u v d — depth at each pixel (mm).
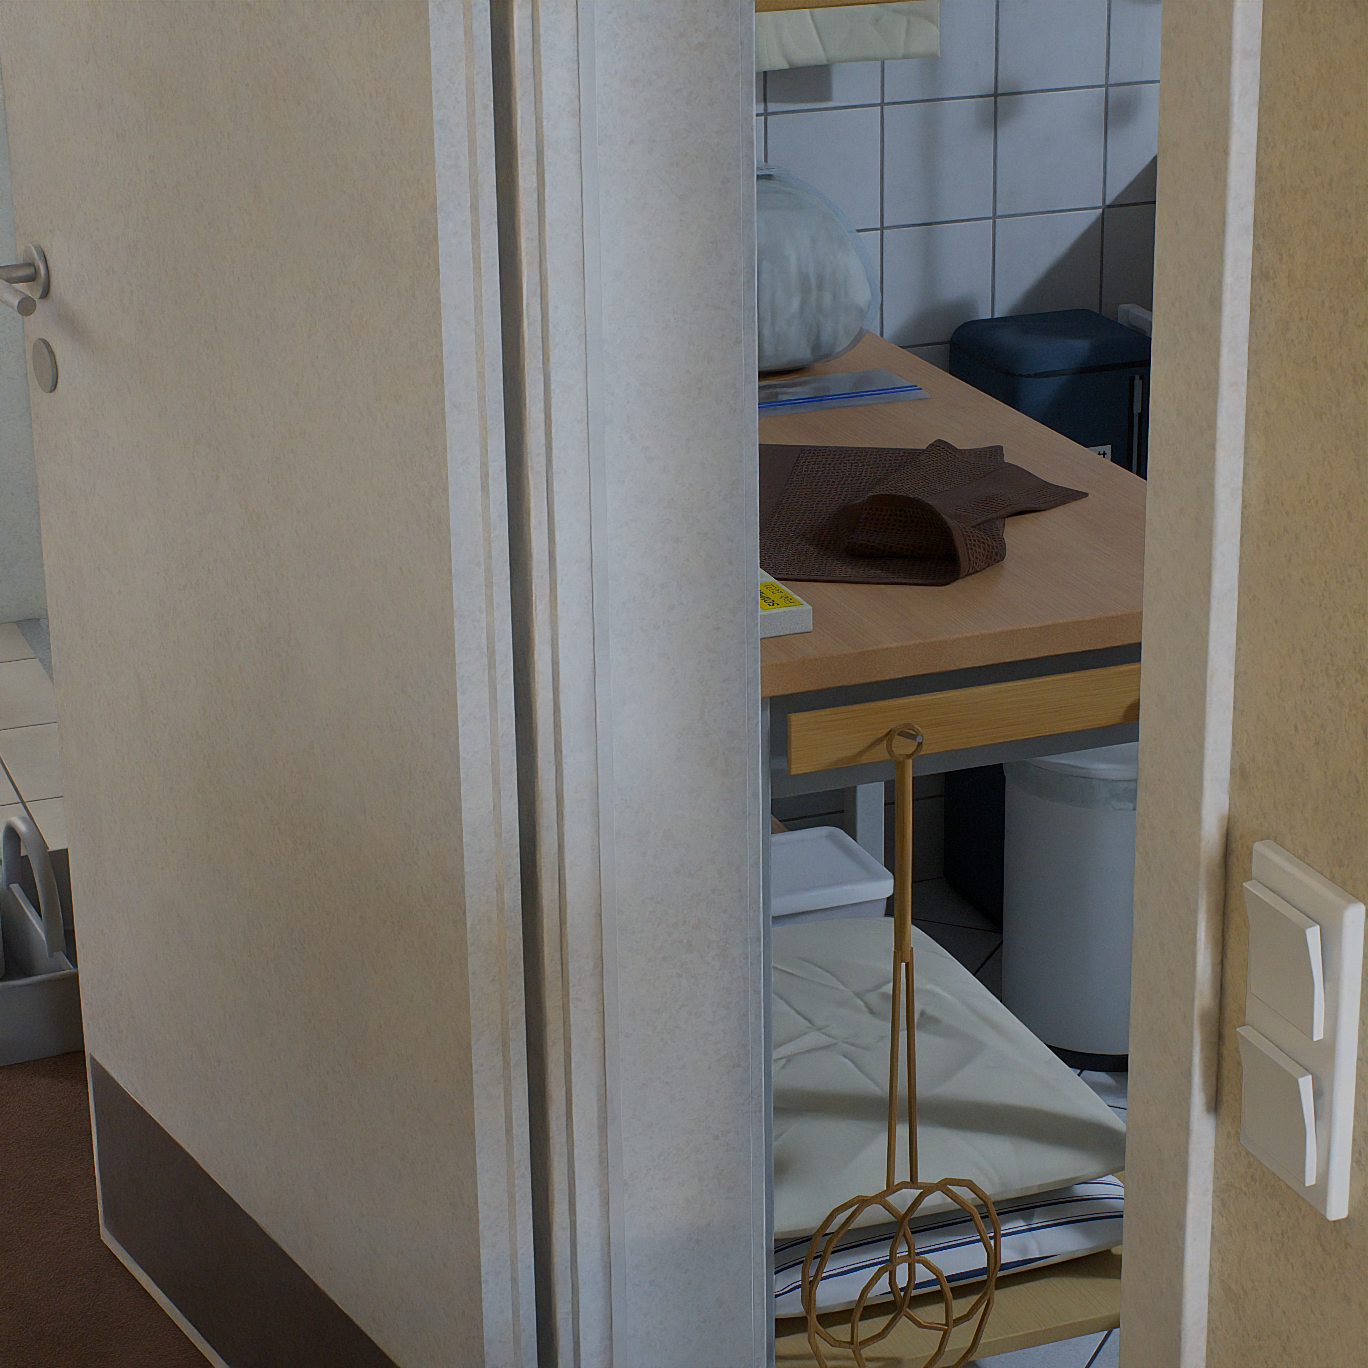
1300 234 1400
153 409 2912
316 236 2544
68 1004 3905
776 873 3578
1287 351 1423
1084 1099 3046
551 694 2490
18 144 3085
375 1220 2817
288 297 2612
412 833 2598
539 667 2479
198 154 2716
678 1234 2666
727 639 2515
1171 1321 1623
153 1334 3330
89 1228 3535
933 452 3116
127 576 3049
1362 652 1398
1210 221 1443
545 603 2464
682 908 2574
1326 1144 1462
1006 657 2690
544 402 2417
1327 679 1428
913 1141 2780
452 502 2430
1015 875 3851
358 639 2619
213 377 2778
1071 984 3825
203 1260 3220
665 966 2584
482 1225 2631
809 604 2746
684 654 2506
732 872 2580
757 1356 2738
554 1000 2572
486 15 2318
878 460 3136
